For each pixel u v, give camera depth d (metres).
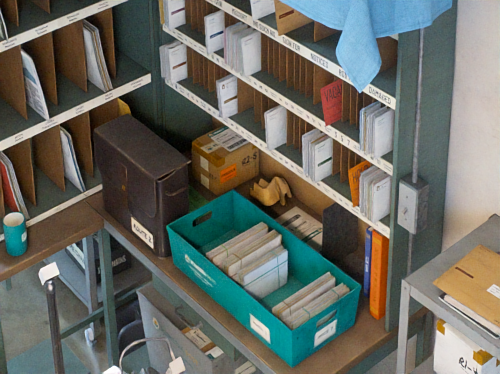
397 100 2.998
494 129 3.067
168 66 3.894
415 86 3.021
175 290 3.525
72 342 4.603
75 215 3.823
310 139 3.361
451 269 2.894
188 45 3.779
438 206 3.280
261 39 3.500
